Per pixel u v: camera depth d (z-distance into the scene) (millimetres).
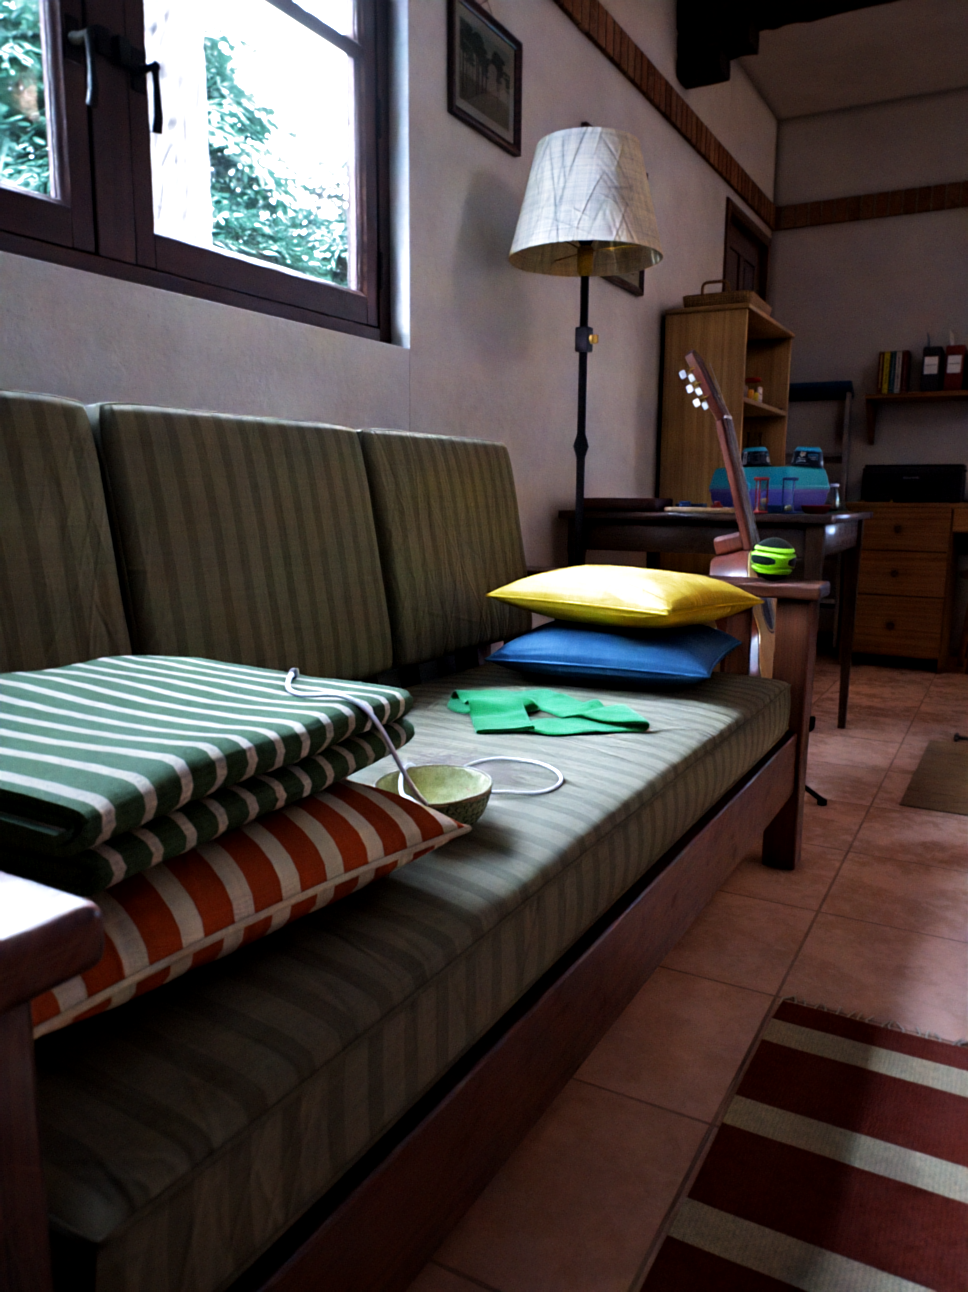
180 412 1299
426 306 2173
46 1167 518
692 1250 983
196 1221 536
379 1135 693
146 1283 508
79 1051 608
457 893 847
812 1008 1447
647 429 3495
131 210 1513
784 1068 1296
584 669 1669
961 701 3647
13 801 575
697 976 1556
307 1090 616
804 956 1626
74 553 1124
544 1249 993
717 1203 1049
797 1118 1192
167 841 610
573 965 983
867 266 4616
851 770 2724
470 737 1342
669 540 2705
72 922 400
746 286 4595
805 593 1878
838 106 4542
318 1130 626
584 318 2347
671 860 1264
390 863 790
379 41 2021
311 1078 616
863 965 1597
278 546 1426
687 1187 1083
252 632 1364
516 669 1726
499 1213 1042
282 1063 609
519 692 1621
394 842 792
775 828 1998
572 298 2843
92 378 1420
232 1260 566
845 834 2211
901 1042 1359
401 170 2076
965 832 2230
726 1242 994
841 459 4659
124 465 1209
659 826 1207
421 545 1765
